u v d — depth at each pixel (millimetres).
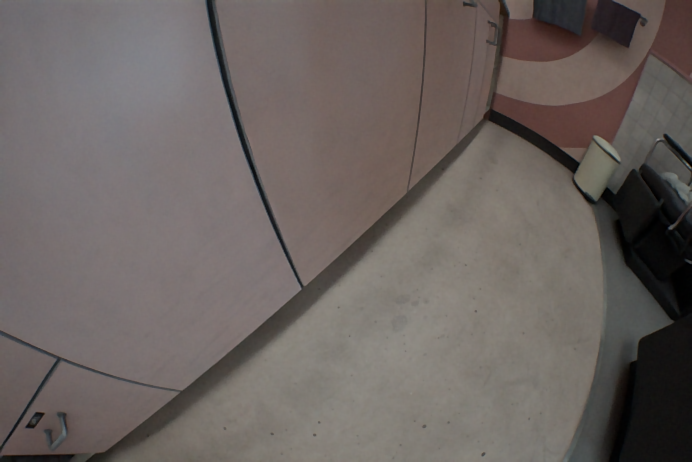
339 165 309
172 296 197
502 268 527
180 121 124
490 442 237
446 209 679
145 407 199
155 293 175
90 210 88
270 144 207
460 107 576
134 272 145
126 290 142
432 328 455
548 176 811
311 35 153
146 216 139
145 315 171
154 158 123
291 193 270
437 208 683
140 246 144
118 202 110
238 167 194
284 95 183
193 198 172
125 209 118
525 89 835
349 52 197
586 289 410
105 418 111
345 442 303
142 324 170
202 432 287
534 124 944
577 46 320
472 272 532
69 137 50
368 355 431
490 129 1111
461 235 611
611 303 331
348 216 408
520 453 182
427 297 505
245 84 147
